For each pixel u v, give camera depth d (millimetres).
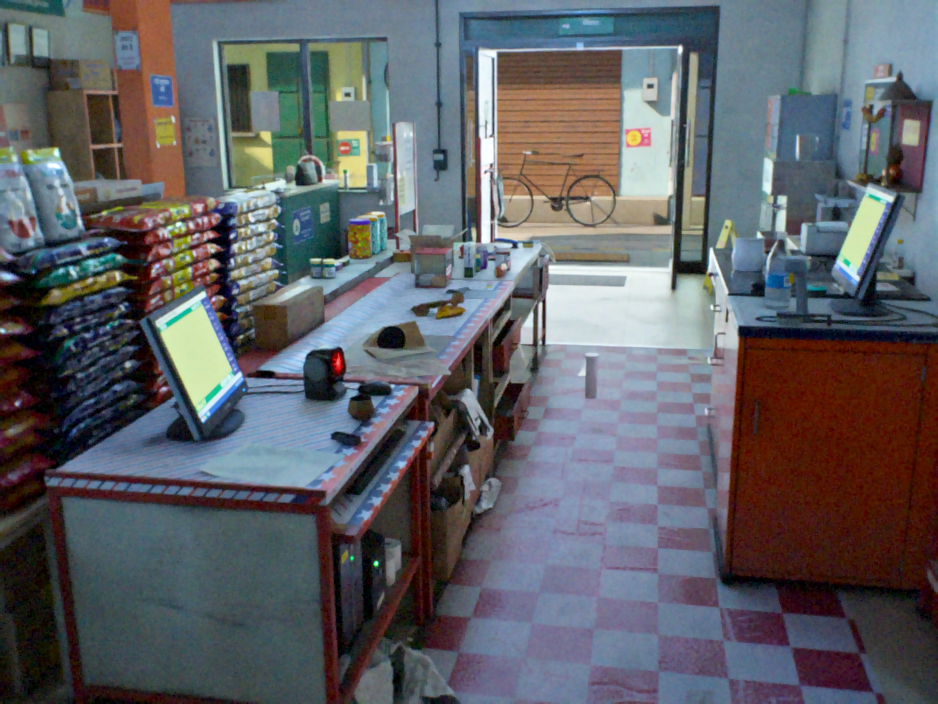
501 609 3109
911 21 4879
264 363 3053
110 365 2537
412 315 3863
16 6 7618
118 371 2590
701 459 4389
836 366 3006
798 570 3199
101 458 2278
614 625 3009
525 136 13405
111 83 8379
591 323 7084
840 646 2882
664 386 5511
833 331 2975
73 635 2267
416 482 2889
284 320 3308
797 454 3100
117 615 2238
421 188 9324
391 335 3344
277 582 2133
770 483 3142
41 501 2254
